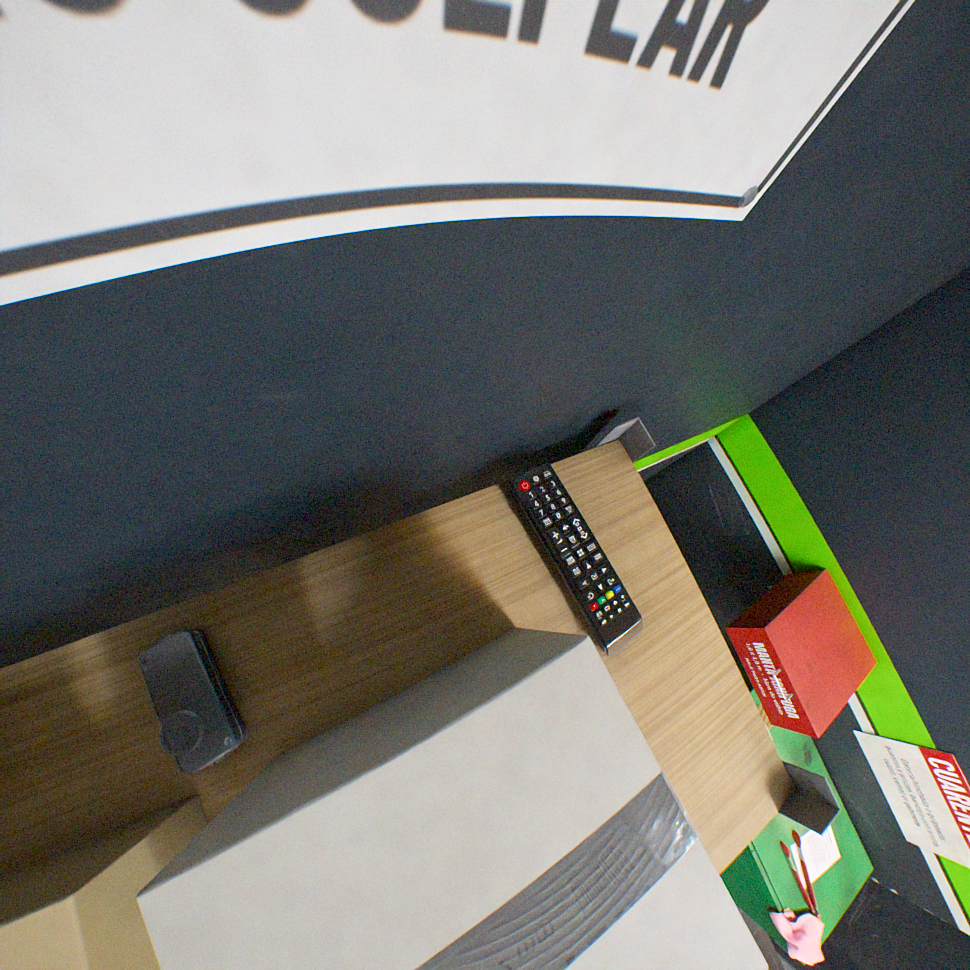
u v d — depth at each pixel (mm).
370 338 132
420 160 78
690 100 85
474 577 299
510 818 127
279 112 58
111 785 193
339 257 95
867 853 891
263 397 133
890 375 600
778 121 100
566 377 239
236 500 195
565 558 296
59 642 265
